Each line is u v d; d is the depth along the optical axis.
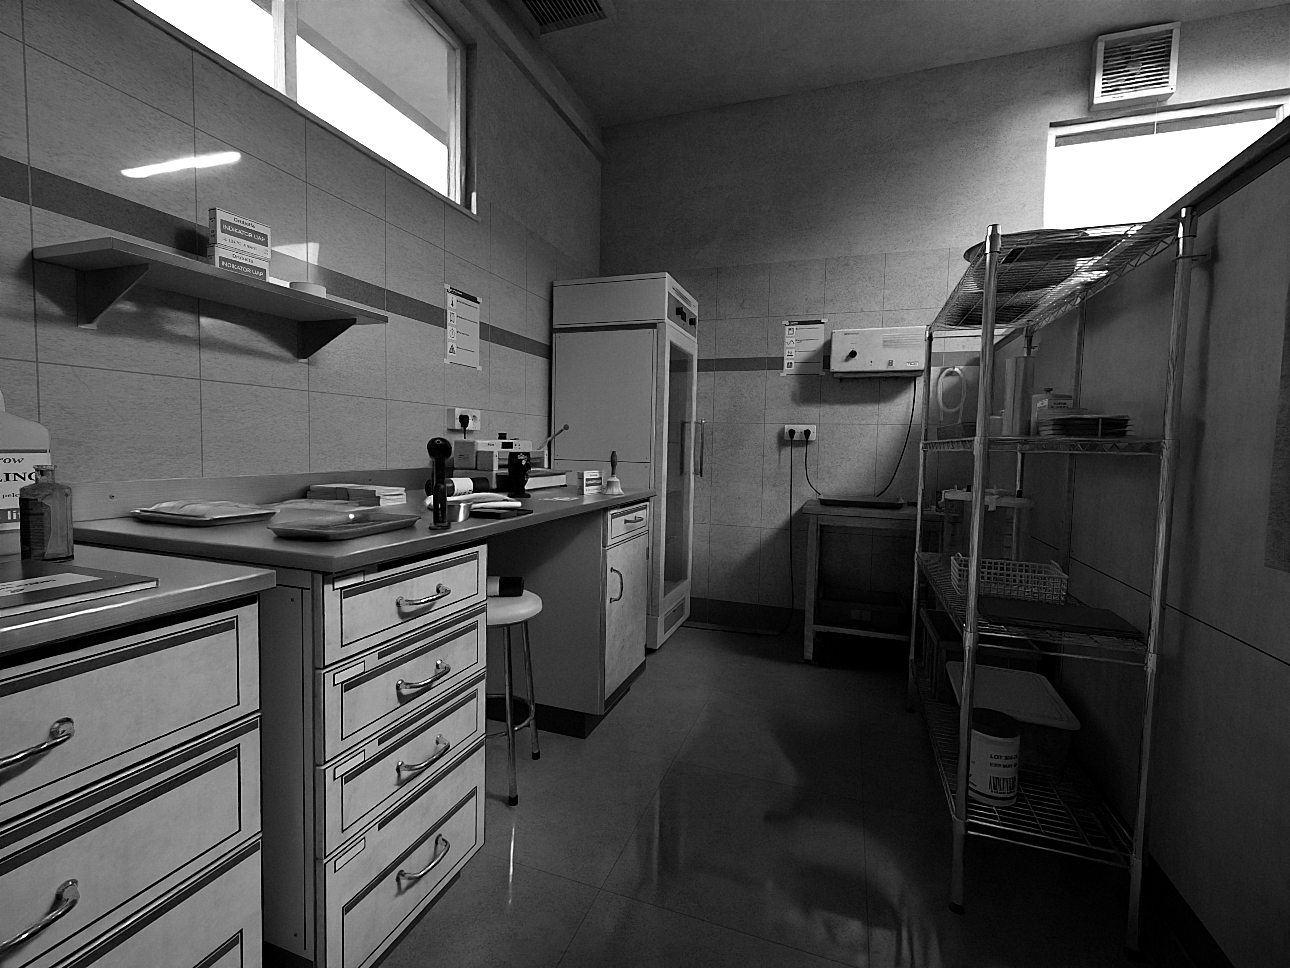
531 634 2.118
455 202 2.263
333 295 1.766
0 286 1.083
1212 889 1.060
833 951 1.223
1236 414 1.047
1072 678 1.731
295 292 1.386
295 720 0.947
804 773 1.884
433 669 1.176
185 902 0.811
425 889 1.182
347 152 1.795
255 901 0.909
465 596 1.266
